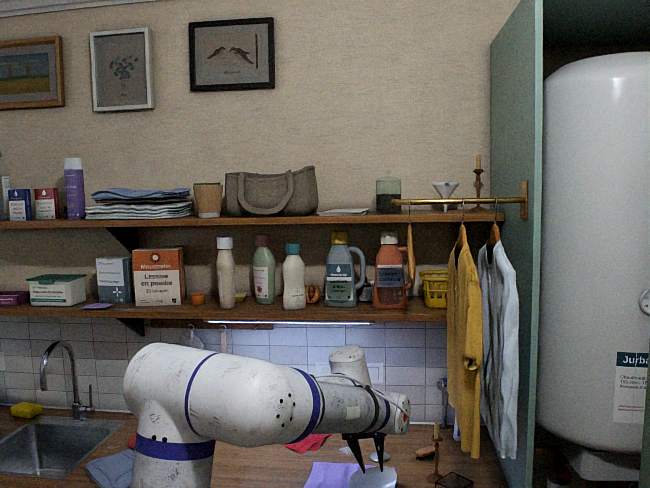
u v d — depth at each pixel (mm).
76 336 2178
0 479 1663
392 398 1256
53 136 2096
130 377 857
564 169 1445
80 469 1730
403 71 1889
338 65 1916
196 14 1962
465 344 1252
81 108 2066
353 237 1984
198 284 2087
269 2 1922
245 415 751
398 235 1961
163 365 842
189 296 2071
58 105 2054
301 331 2046
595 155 1375
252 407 753
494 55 1763
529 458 1367
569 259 1455
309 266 2019
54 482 1649
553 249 1501
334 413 960
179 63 1993
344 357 1414
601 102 1350
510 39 1513
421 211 1848
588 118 1377
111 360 2170
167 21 1980
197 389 790
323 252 2006
